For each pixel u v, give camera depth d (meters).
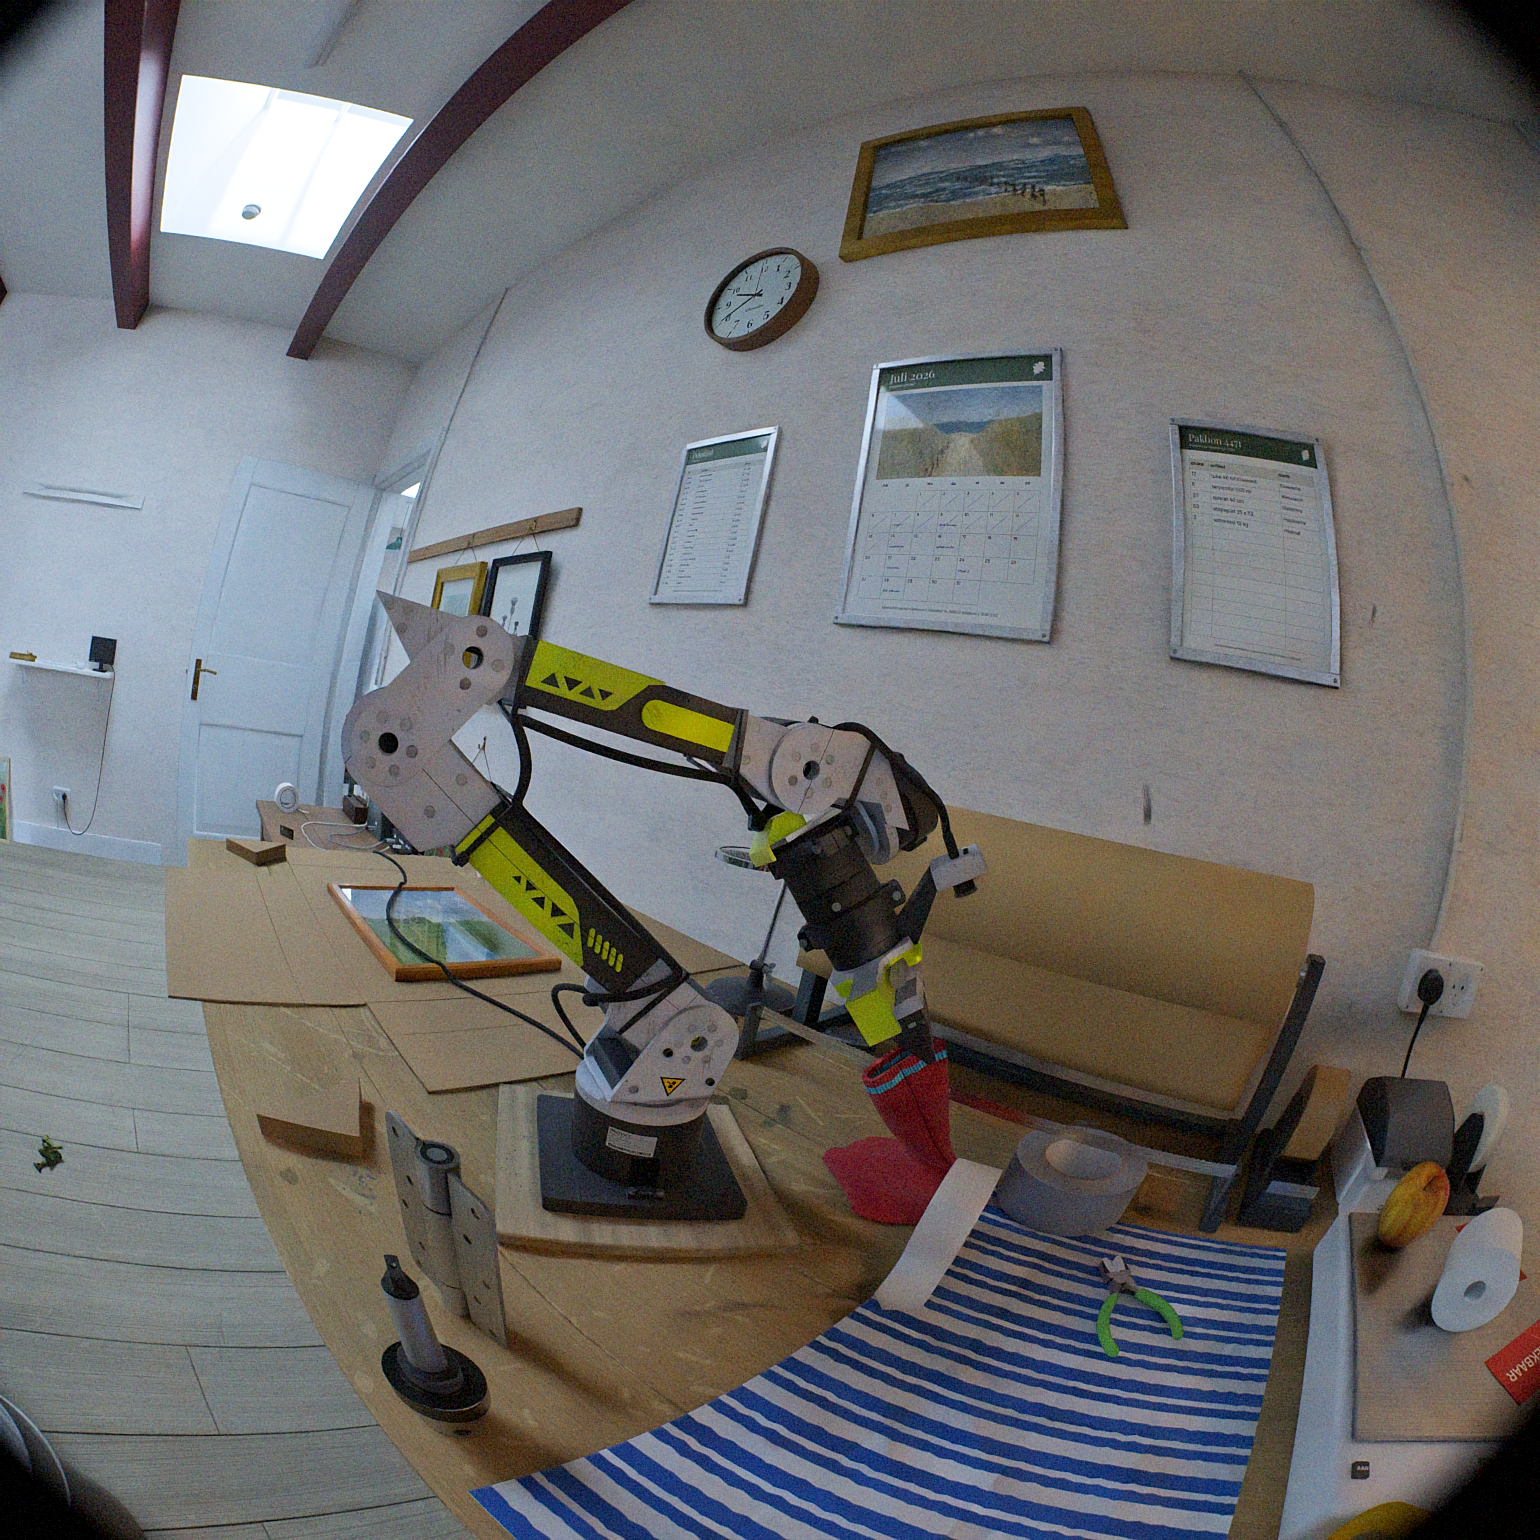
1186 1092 0.420
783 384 1.114
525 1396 0.175
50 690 1.616
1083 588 0.753
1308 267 0.446
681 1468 0.141
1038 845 0.586
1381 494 0.450
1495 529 0.299
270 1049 0.418
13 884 1.138
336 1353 0.144
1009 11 0.499
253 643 2.533
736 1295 0.313
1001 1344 0.250
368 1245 0.254
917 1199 0.434
